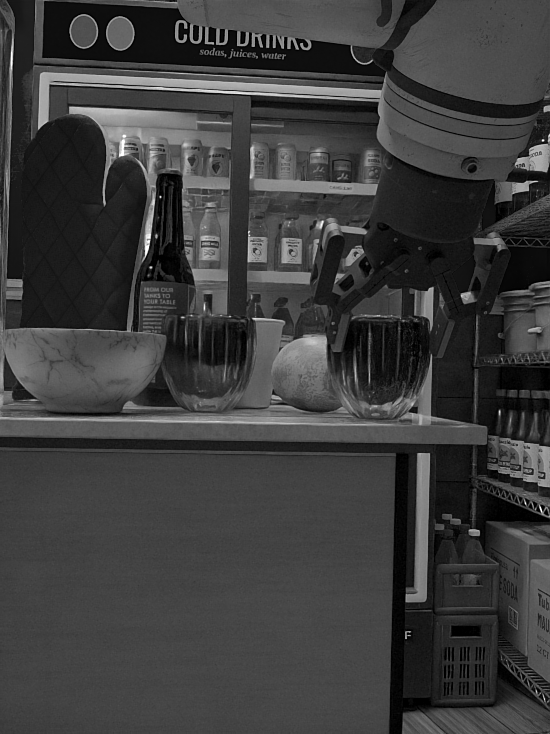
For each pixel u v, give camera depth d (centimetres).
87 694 61.3
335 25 44.1
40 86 221.4
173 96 225.1
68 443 61.5
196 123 238.6
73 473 61.3
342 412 77.5
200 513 62.2
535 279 294.5
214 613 62.2
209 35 225.7
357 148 267.1
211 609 62.2
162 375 76.2
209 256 237.0
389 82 50.1
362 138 267.3
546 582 215.2
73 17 222.3
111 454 61.6
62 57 222.0
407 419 67.9
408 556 233.6
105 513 61.5
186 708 62.0
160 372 76.2
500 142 48.8
